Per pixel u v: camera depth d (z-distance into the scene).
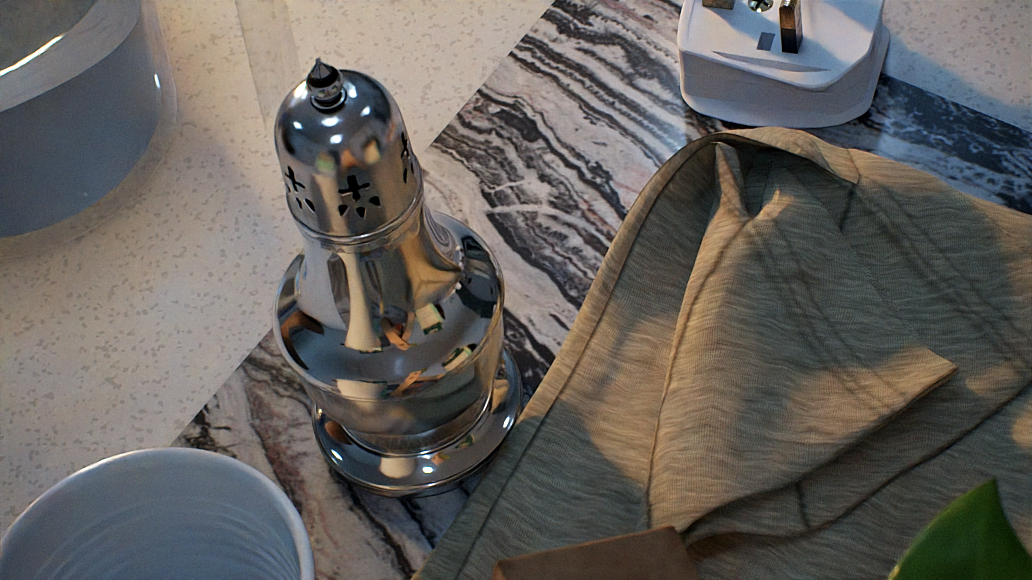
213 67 0.694
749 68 0.639
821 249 0.585
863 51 0.637
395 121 0.527
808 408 0.561
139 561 0.539
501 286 0.575
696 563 0.544
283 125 0.525
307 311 0.567
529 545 0.563
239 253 0.652
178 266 0.652
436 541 0.588
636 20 0.682
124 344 0.638
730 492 0.544
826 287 0.583
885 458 0.559
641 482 0.567
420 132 0.669
